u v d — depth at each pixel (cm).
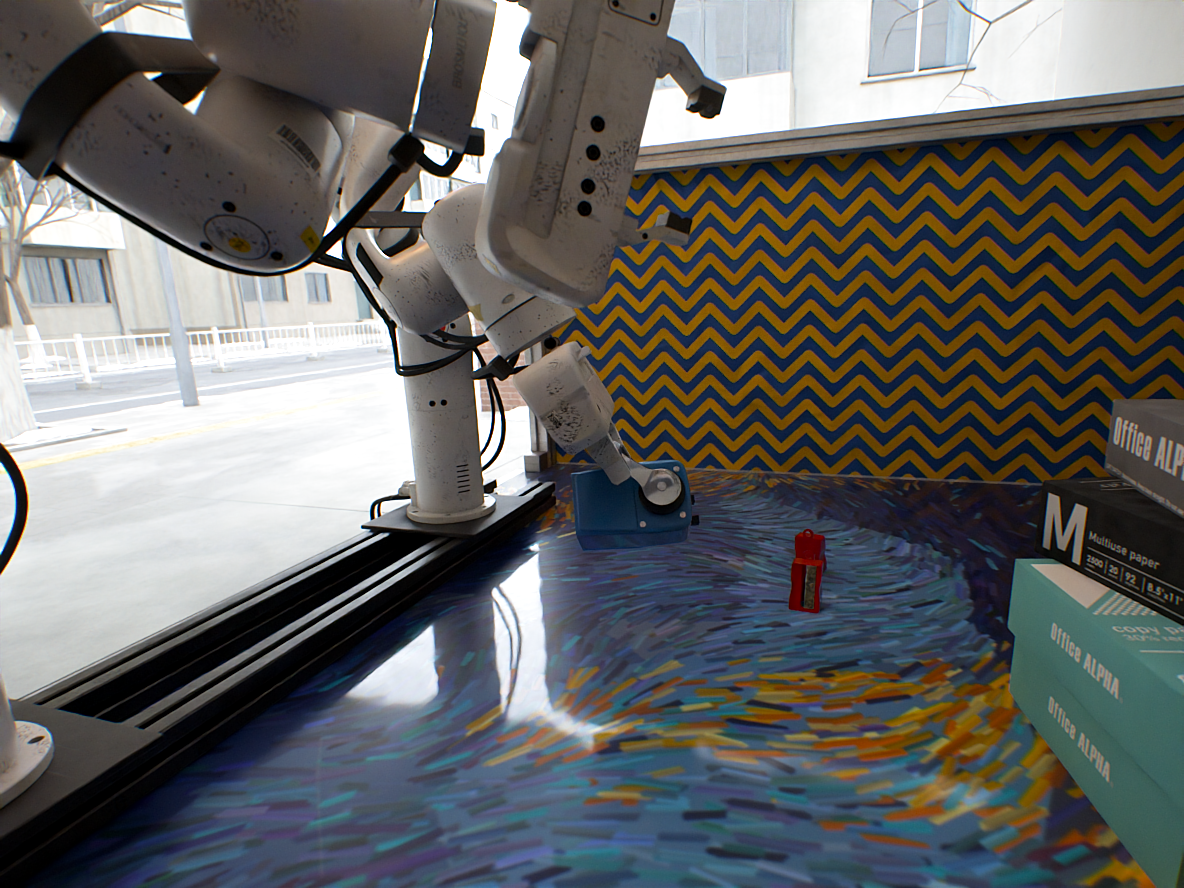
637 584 81.2
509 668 63.3
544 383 49.0
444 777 48.9
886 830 42.6
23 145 30.0
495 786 47.8
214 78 35.2
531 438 140.8
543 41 34.8
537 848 42.2
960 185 109.2
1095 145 102.4
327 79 32.0
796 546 81.7
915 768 48.1
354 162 61.4
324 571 79.1
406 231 85.4
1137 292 105.1
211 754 52.4
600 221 37.7
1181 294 103.4
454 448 91.6
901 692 57.3
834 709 55.3
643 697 57.9
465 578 84.9
